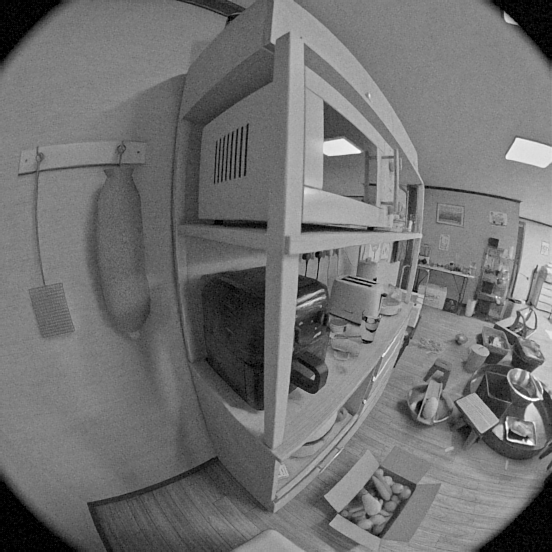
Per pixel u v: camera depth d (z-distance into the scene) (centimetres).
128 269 38.7
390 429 103.5
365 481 62.9
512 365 118.7
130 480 46.4
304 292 46.4
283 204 21.8
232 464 63.9
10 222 19.6
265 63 23.2
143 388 53.3
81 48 14.4
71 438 31.2
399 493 51.2
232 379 47.9
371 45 50.9
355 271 136.3
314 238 25.2
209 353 55.9
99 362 42.3
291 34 15.4
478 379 123.5
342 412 80.4
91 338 40.5
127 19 17.5
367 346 73.0
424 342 199.6
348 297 90.8
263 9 16.2
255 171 30.8
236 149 33.5
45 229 28.0
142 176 43.7
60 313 33.5
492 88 37.3
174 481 64.6
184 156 46.0
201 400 64.6
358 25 39.8
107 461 40.2
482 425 63.0
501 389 88.5
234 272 57.4
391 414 116.7
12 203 18.9
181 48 35.1
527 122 38.0
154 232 50.0
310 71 20.9
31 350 26.0
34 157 20.0
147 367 54.1
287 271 24.1
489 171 143.7
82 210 34.6
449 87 58.3
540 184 91.0
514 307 193.3
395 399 130.7
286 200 21.7
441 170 208.1
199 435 73.3
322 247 26.8
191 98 36.9
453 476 49.8
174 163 46.7
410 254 318.8
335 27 44.3
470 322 237.1
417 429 97.1
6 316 20.2
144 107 37.2
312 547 33.4
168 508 47.0
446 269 285.9
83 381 38.2
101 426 41.1
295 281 25.6
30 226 24.5
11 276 21.6
